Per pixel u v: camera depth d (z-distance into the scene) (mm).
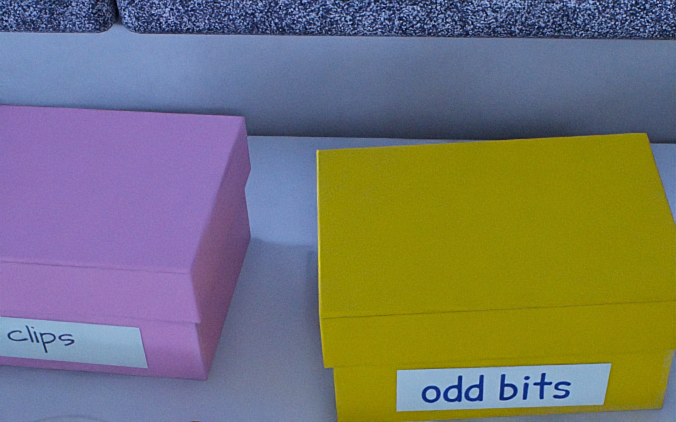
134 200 419
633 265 387
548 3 494
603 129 550
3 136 447
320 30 513
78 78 554
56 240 406
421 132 559
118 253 401
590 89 535
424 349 390
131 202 418
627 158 423
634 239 395
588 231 399
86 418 427
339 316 378
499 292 381
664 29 498
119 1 513
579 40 518
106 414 428
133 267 397
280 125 563
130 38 536
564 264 388
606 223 401
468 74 535
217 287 441
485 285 383
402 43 527
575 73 530
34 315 424
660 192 410
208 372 438
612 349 393
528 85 536
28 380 441
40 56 547
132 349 429
